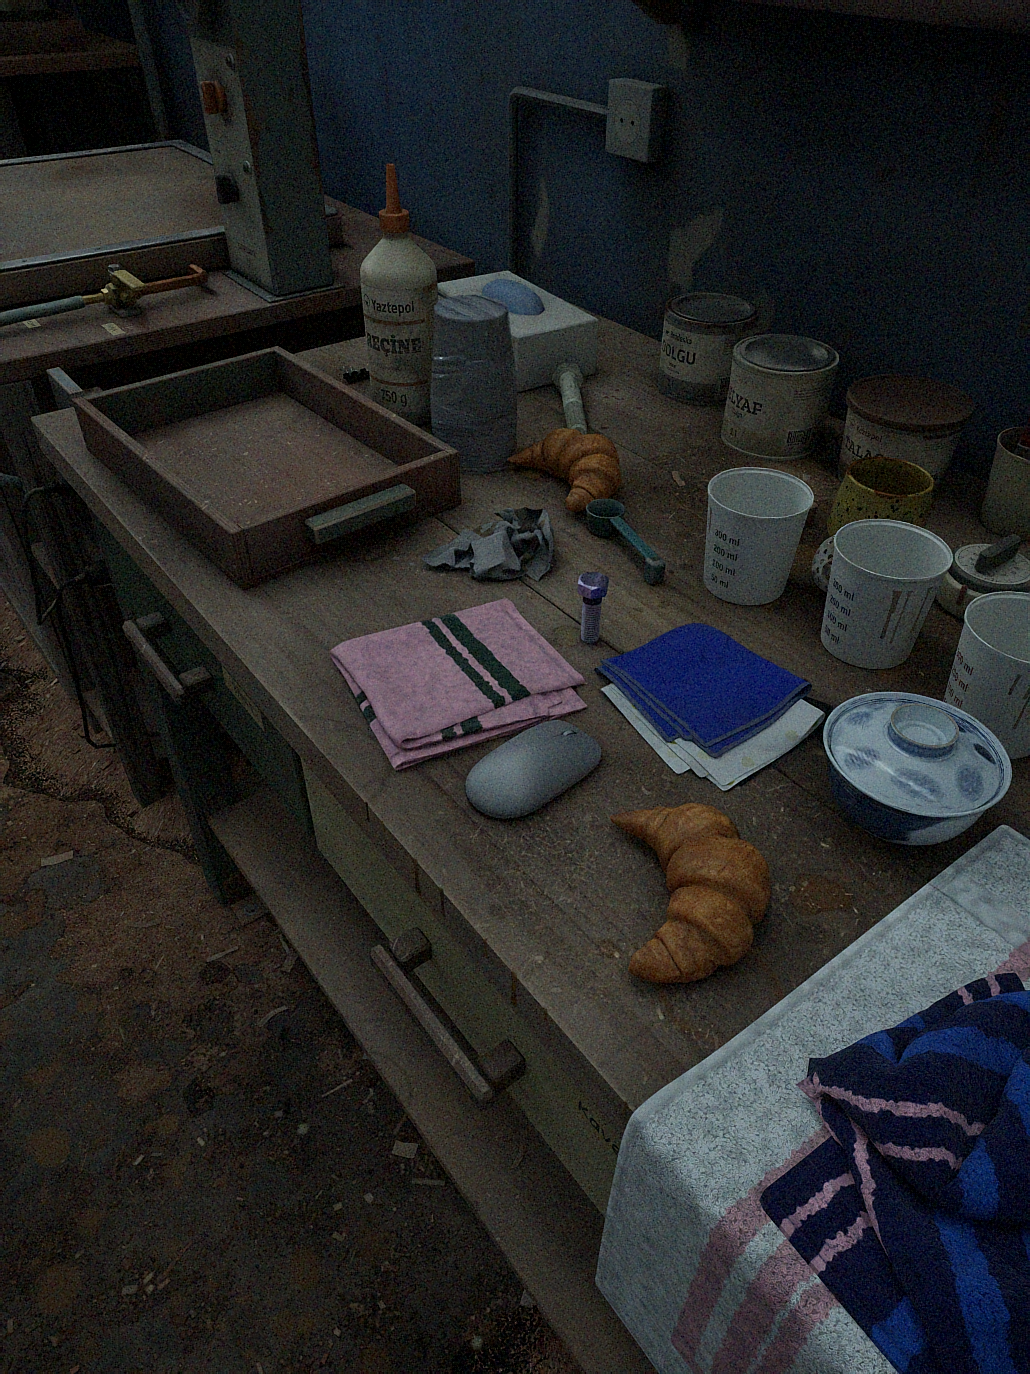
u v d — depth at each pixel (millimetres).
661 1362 613
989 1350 414
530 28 1393
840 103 1070
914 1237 446
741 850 586
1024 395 1032
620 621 854
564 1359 1154
